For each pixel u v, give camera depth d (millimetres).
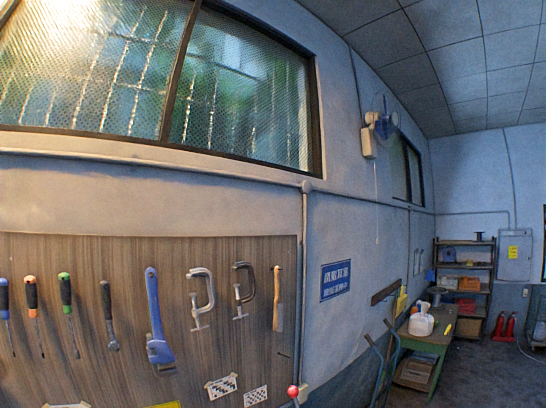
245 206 813
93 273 446
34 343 292
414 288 2332
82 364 374
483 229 2592
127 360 466
